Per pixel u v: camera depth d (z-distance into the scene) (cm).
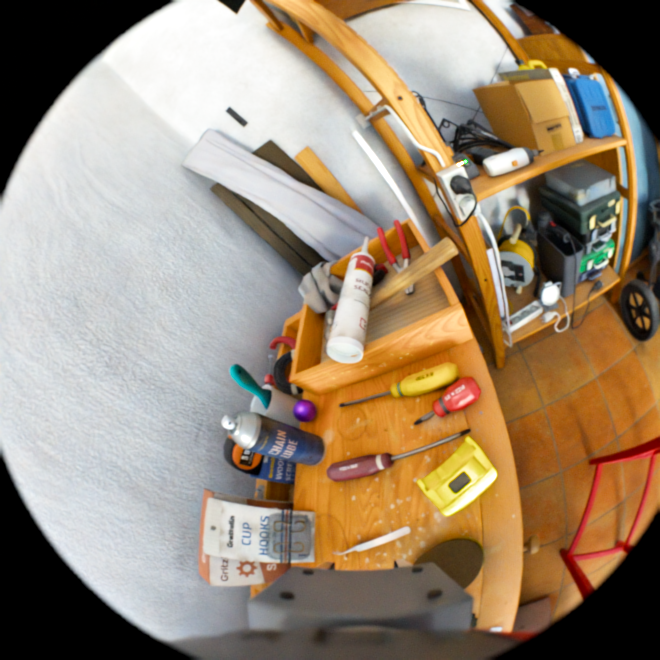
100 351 24.1
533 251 72.5
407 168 71.9
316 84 49.6
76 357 19.0
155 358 34.4
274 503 28.2
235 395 47.5
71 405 15.4
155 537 16.2
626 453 16.0
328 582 5.8
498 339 76.7
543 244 66.2
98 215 26.1
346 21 24.9
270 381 52.1
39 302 12.1
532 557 30.0
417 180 75.4
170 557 15.5
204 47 23.9
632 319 42.5
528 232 64.0
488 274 54.5
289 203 64.5
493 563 10.1
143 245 37.8
